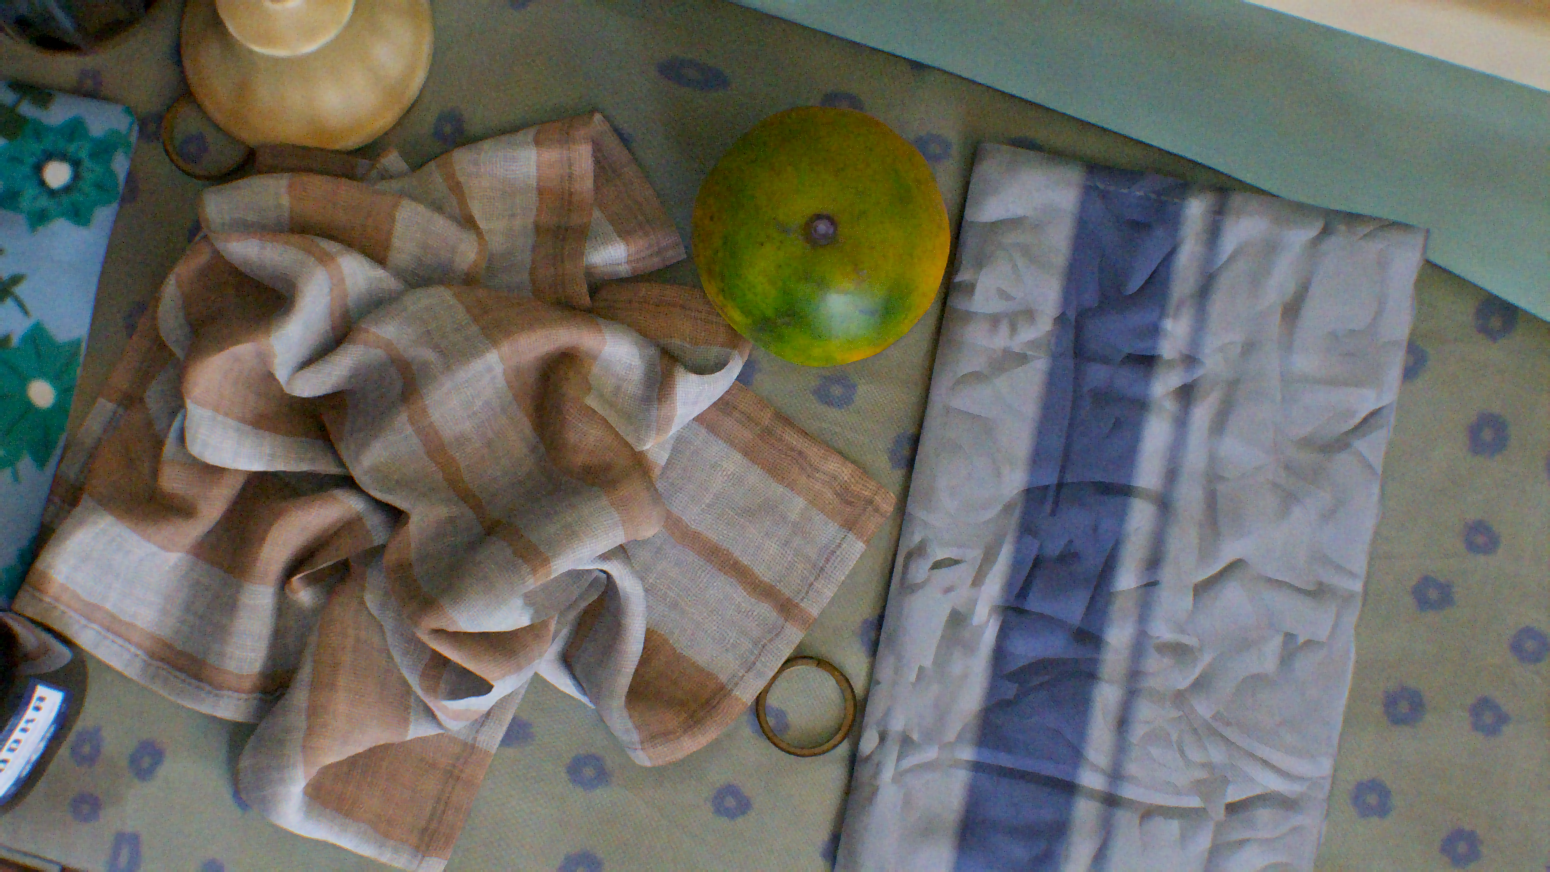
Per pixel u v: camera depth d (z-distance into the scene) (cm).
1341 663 95.8
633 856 95.5
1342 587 96.1
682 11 100.3
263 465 94.9
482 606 91.7
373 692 94.3
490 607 91.7
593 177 98.7
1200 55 103.7
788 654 96.1
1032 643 96.1
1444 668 96.2
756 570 96.7
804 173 92.2
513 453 95.6
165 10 100.0
